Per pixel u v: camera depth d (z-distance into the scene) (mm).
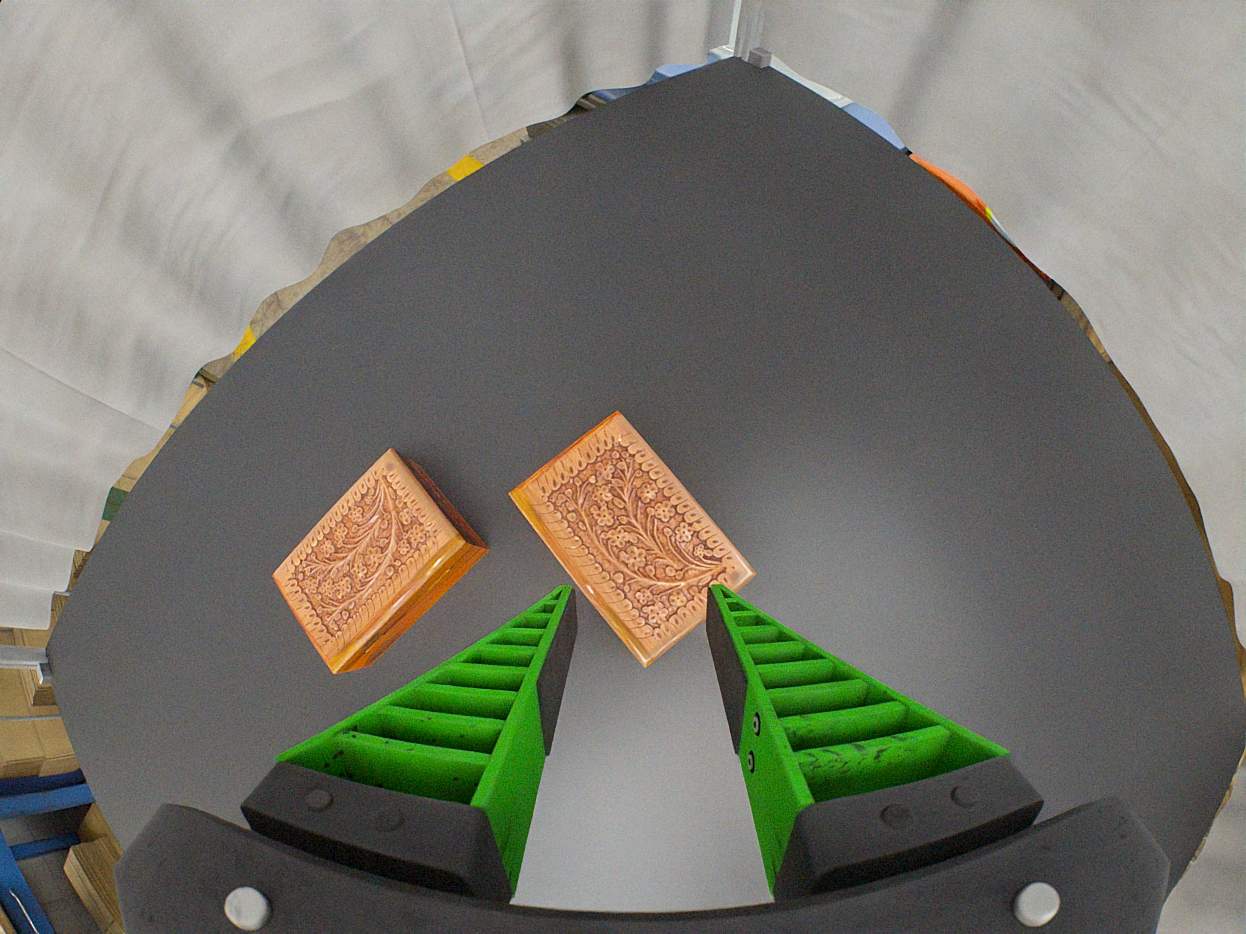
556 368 292
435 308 306
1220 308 157
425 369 294
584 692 245
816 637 250
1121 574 249
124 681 233
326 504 272
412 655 249
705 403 285
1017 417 282
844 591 256
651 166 338
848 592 256
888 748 63
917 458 275
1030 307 308
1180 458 266
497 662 105
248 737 231
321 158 255
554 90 329
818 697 83
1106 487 267
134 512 271
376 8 180
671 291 306
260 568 261
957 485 270
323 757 63
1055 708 227
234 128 186
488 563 263
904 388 288
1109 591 246
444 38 238
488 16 238
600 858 218
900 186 338
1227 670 206
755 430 281
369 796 53
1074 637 240
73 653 234
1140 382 279
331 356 299
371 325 305
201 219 217
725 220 322
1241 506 197
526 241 319
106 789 199
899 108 339
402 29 208
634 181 334
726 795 228
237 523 269
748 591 258
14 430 149
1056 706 228
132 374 234
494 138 351
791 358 293
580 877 215
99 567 258
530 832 223
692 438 280
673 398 286
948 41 233
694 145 346
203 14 105
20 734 344
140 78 99
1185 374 224
